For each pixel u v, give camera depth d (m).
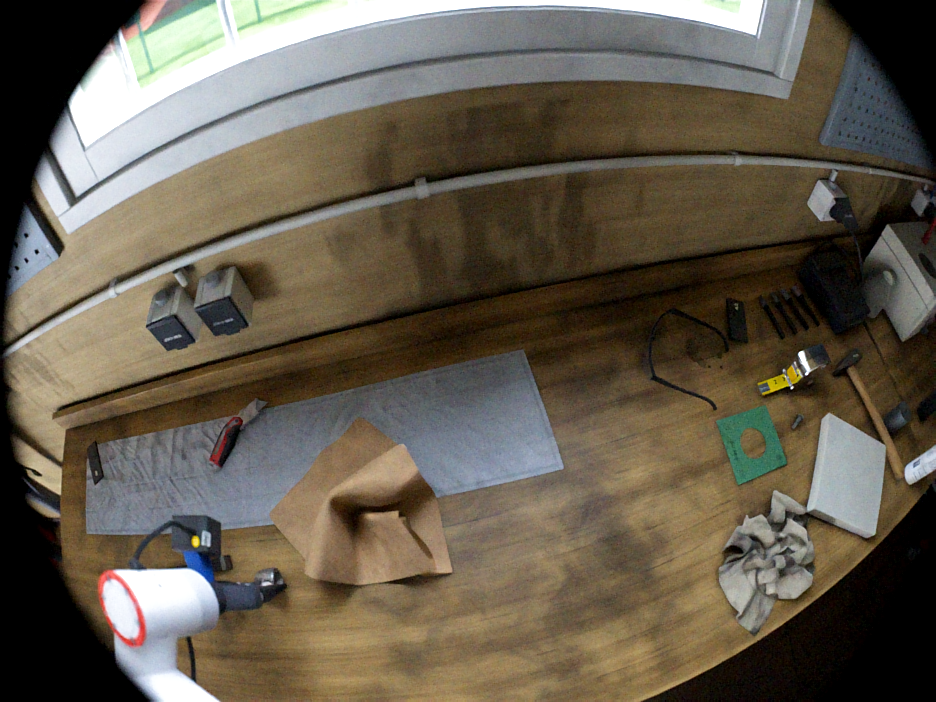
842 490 0.577
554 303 0.792
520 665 0.510
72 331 0.515
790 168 0.653
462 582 0.581
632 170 0.609
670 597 0.551
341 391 0.743
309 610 0.548
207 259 0.535
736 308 0.816
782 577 0.534
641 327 0.802
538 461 0.676
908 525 1.230
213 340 0.673
